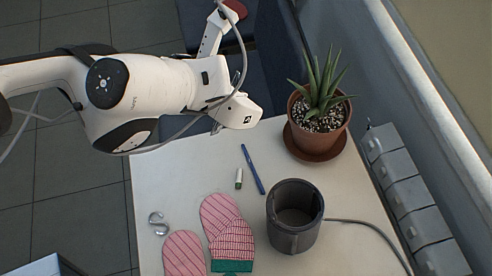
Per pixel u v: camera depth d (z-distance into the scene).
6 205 1.818
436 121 0.853
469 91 0.775
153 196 0.964
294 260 0.863
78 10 2.467
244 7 1.708
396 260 0.849
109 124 0.589
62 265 1.040
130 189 1.815
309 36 1.768
